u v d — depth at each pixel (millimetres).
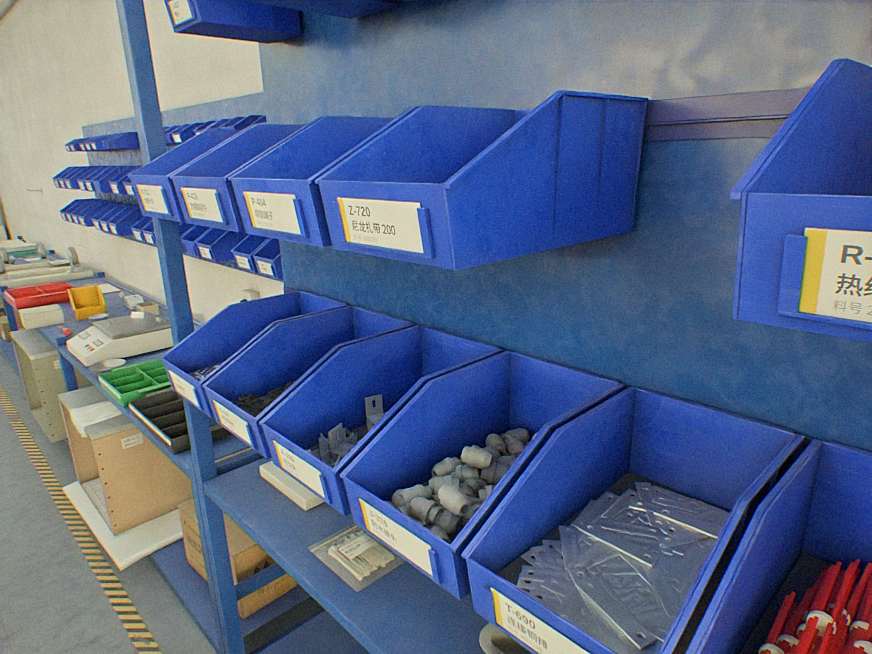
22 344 2866
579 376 819
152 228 2520
